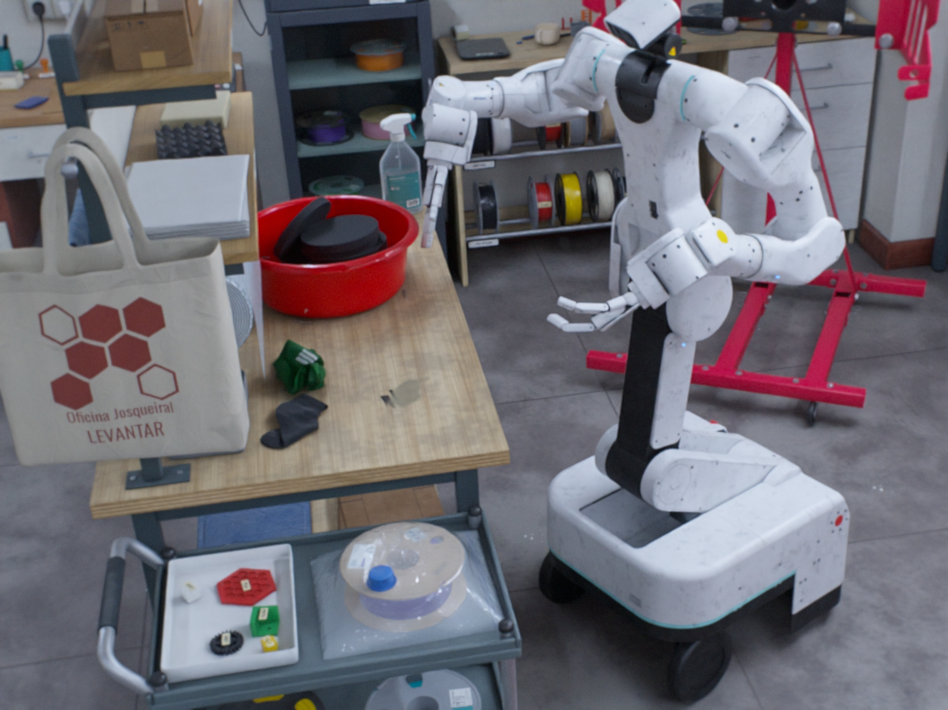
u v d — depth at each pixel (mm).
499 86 2835
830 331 4193
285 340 2609
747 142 2290
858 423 3955
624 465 2851
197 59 1919
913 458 3782
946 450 3813
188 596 2095
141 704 3012
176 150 2347
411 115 3061
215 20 2111
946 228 4749
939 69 4520
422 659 1965
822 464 3770
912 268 4877
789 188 2369
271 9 4242
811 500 2970
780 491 3004
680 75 2368
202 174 2212
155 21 1853
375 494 3235
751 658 3076
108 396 1942
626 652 3107
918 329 4461
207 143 2364
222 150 2334
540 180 5123
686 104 2348
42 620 3284
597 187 4823
